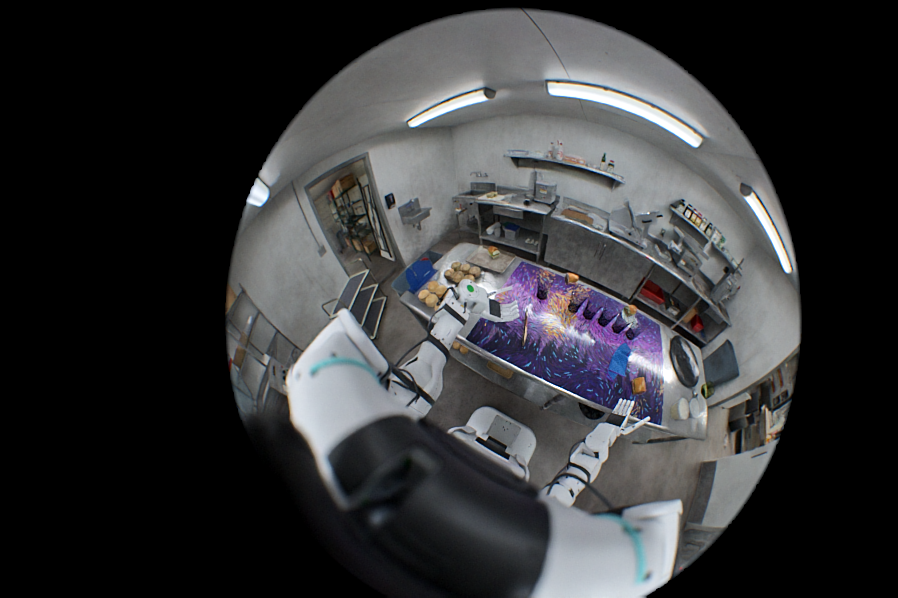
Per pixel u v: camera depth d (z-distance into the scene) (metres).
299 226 0.504
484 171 2.280
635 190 1.458
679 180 0.913
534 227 2.785
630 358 0.738
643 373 0.685
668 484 0.690
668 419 0.519
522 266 1.117
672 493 0.586
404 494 0.091
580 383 0.673
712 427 0.868
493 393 1.464
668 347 0.774
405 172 1.575
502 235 2.639
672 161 0.801
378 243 2.479
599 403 0.616
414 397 0.311
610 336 0.817
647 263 1.547
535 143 1.618
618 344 0.788
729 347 0.940
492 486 0.062
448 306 0.450
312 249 0.806
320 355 0.062
